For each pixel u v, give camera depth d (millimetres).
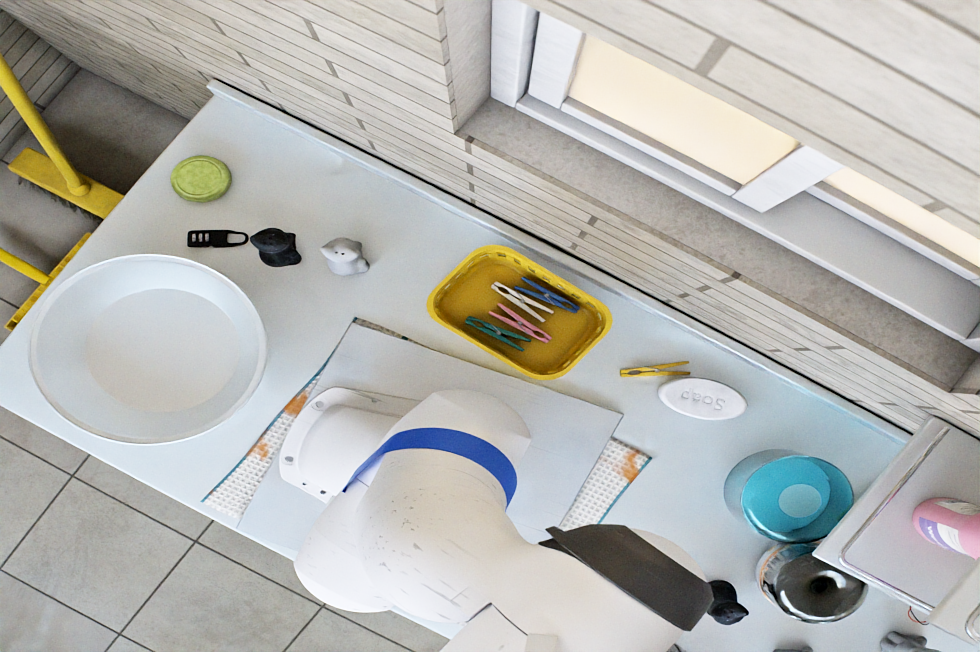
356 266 1521
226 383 1554
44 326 1477
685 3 481
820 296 1088
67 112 2388
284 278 1554
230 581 2429
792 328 1201
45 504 2417
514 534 963
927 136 493
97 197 2287
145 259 1471
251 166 1548
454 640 918
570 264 1510
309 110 1381
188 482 1562
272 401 1560
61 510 2418
